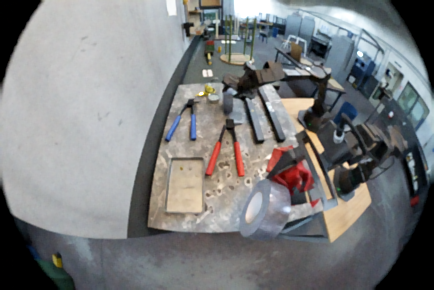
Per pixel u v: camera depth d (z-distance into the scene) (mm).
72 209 100
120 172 265
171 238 939
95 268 482
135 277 593
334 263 538
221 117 611
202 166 459
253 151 498
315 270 575
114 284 435
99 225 150
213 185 420
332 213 371
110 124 239
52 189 72
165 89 603
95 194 168
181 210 364
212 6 1634
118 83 255
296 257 744
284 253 800
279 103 682
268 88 774
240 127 573
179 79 860
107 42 179
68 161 117
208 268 767
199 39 1851
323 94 496
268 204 158
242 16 7273
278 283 589
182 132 559
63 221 71
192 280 675
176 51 737
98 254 635
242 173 422
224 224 341
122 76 267
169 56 618
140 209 324
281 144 515
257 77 360
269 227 145
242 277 693
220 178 435
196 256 842
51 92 76
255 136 525
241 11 6924
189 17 941
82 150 153
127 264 675
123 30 218
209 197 395
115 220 204
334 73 2732
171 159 463
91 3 76
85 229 111
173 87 731
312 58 4353
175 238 943
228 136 544
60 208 76
